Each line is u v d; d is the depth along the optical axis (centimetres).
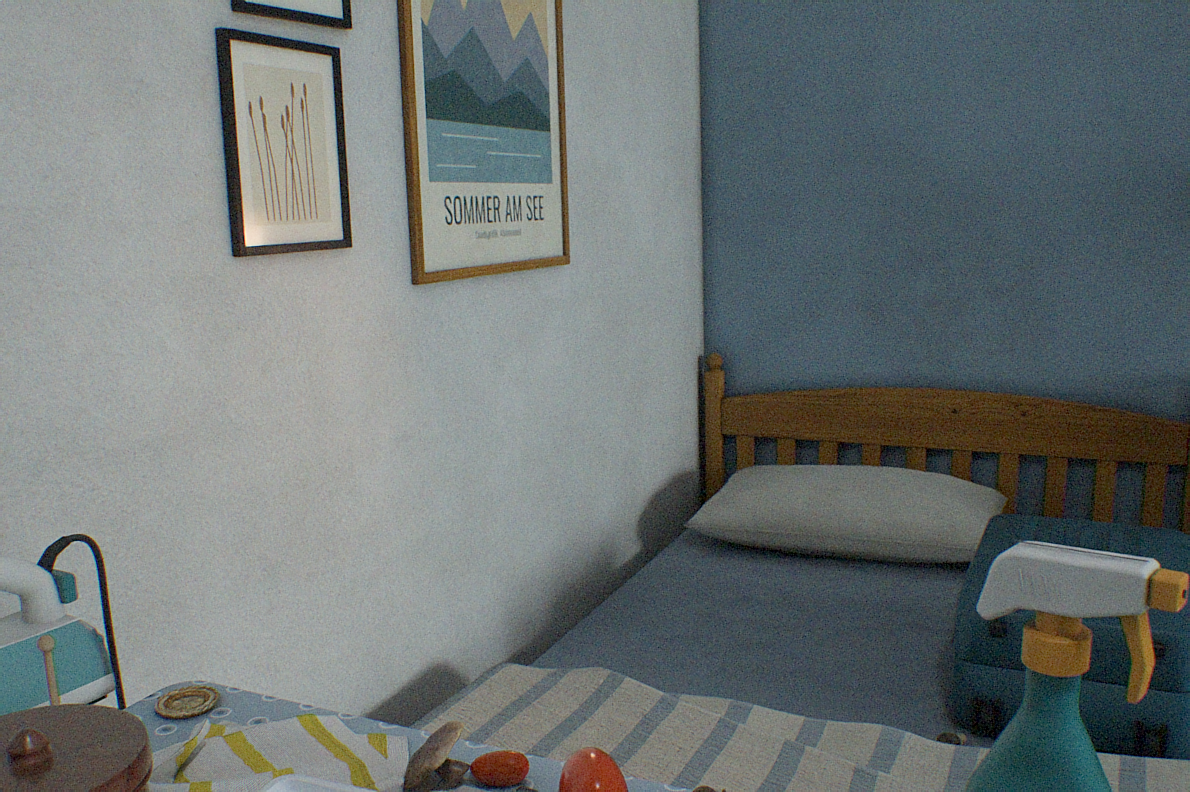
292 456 140.5
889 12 254.5
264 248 131.4
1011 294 256.2
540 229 199.5
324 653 149.0
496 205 184.1
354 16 146.3
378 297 155.9
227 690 88.5
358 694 156.9
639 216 245.4
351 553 153.5
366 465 155.6
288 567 141.0
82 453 109.8
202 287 124.0
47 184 103.7
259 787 69.1
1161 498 246.5
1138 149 237.7
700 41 275.6
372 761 75.4
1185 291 239.6
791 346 282.4
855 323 273.9
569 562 221.7
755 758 139.2
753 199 278.5
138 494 117.0
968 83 250.3
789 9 264.4
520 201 191.8
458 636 182.4
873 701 175.3
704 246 286.9
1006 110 248.0
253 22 128.5
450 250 171.5
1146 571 47.7
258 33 127.8
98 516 112.1
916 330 267.7
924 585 226.0
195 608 125.9
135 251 114.5
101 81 108.7
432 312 169.2
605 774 65.2
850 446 281.1
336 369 147.9
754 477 258.1
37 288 103.5
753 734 145.5
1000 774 53.6
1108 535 187.2
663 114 255.6
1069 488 259.6
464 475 181.1
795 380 283.8
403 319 162.0
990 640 157.5
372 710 160.3
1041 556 50.9
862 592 223.3
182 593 123.9
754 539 243.3
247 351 131.6
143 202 115.1
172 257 119.5
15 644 84.3
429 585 173.1
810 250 275.0
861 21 257.7
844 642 198.5
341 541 151.2
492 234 183.4
